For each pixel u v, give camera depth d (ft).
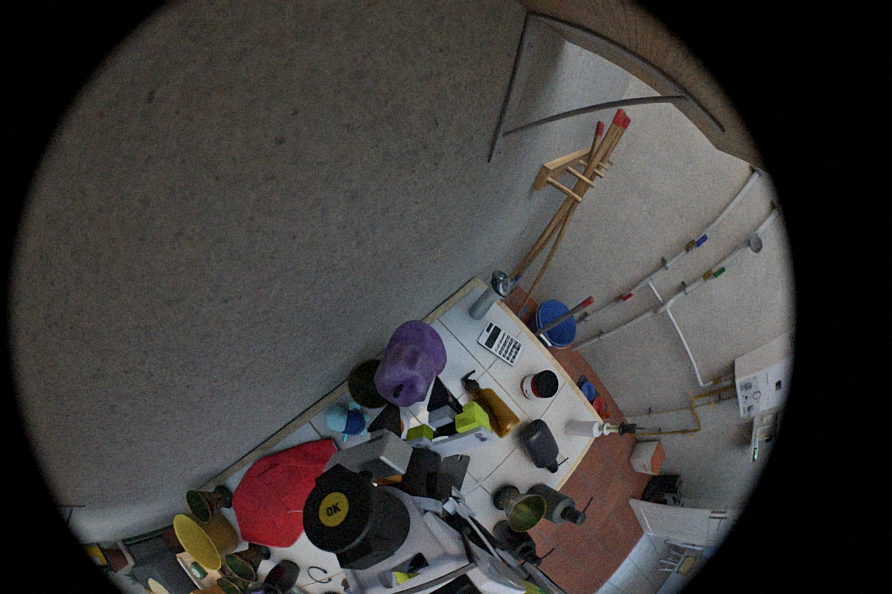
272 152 0.251
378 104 0.287
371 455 0.440
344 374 1.532
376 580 0.232
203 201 0.224
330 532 0.261
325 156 0.323
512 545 0.827
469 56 0.249
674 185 0.965
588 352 3.972
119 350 0.204
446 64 0.256
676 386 1.925
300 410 1.468
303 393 1.227
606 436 3.391
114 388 0.209
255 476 1.244
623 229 2.063
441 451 0.606
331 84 0.209
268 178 0.283
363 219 0.531
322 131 0.277
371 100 0.273
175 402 0.430
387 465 0.421
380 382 0.815
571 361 4.159
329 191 0.395
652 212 1.489
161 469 0.519
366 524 0.261
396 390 0.769
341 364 1.310
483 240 1.374
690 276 1.279
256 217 0.323
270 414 1.097
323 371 1.182
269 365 0.726
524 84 0.381
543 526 2.687
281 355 0.740
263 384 0.791
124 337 0.208
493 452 1.413
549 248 3.545
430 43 0.198
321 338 0.872
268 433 1.355
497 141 0.562
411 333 1.031
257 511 1.125
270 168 0.272
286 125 0.229
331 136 0.295
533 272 4.252
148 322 0.251
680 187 0.893
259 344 0.598
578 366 4.108
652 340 2.316
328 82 0.203
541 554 2.333
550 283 4.014
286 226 0.389
